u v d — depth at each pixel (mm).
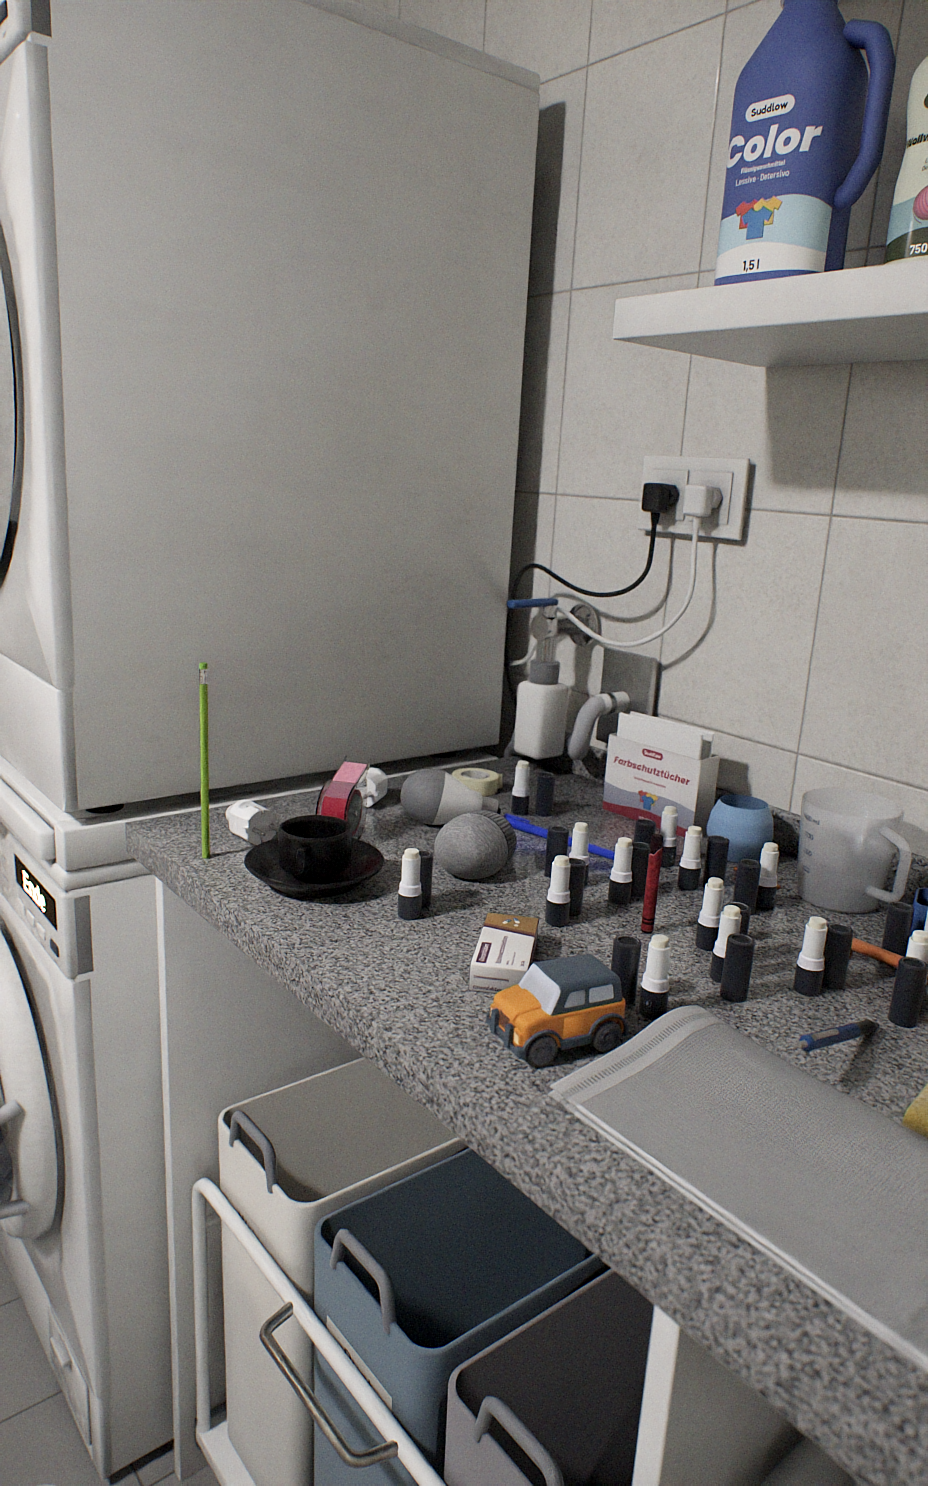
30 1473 1262
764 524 1054
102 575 980
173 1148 1136
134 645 1017
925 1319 450
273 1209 1015
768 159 821
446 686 1286
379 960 769
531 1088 618
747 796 1036
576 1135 575
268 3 949
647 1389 554
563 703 1247
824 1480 655
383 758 1250
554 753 1259
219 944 1111
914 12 871
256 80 959
